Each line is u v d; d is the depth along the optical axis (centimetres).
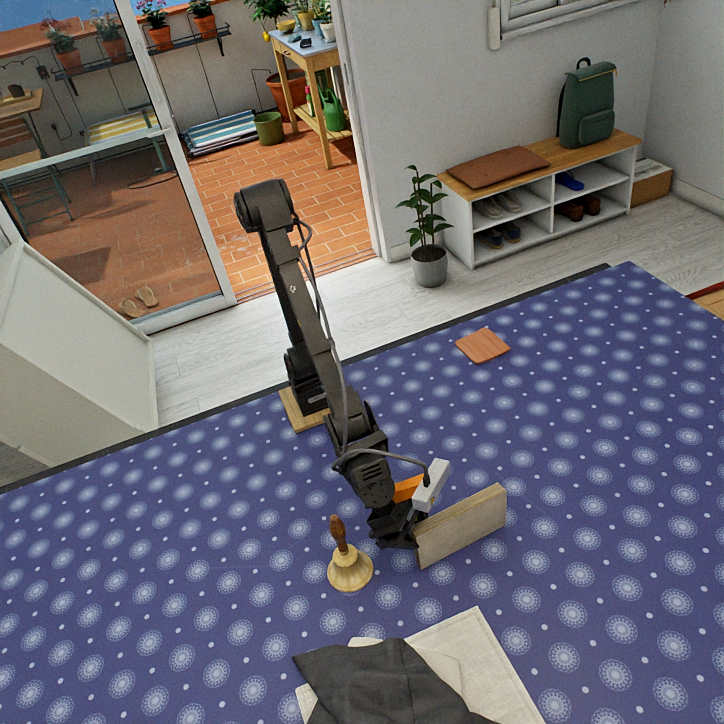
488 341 149.1
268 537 117.4
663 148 353.9
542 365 140.6
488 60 305.0
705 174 332.3
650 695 86.2
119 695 99.0
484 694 89.8
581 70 306.6
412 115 307.6
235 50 564.3
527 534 108.5
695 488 109.8
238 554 115.6
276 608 105.9
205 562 115.5
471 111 317.3
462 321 158.5
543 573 102.5
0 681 104.3
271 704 93.9
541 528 109.0
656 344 139.5
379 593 104.8
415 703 87.9
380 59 286.7
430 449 127.2
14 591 117.8
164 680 99.6
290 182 465.4
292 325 124.2
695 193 341.8
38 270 260.2
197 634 104.7
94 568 118.7
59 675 103.3
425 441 129.1
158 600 111.0
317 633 101.2
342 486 123.7
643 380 131.8
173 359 316.6
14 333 217.8
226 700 95.5
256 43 567.0
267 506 123.1
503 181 309.6
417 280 328.1
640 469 114.8
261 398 148.5
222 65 567.6
